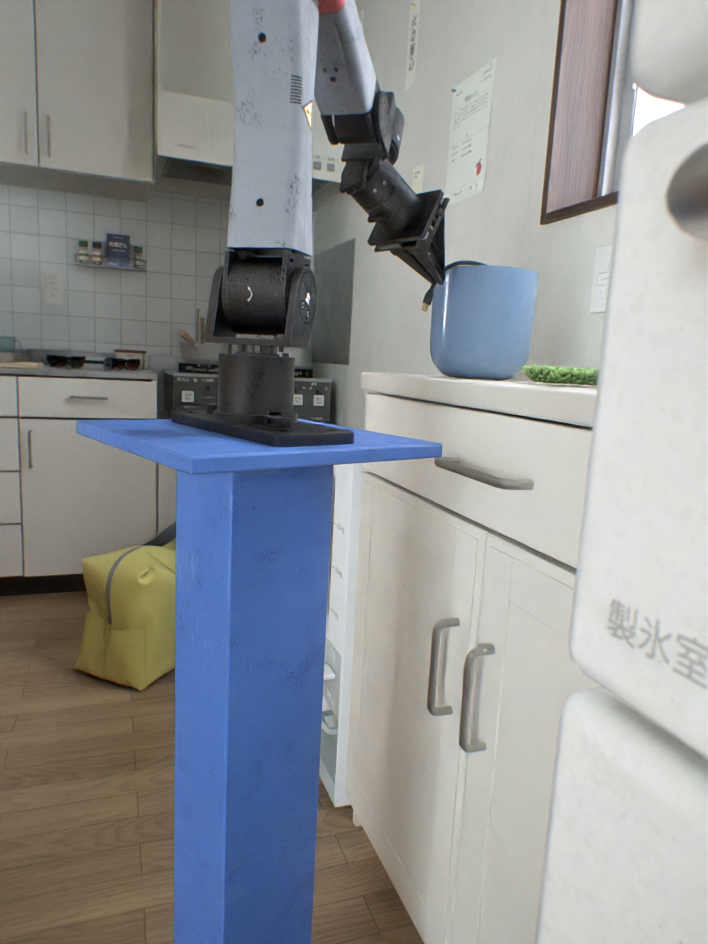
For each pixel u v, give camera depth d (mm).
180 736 623
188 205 2770
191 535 575
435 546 901
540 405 666
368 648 1150
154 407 2340
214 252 2837
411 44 2003
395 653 1040
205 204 2791
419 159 1961
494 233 1583
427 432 927
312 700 604
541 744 686
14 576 2356
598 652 222
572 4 1318
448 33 1787
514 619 730
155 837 1225
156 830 1243
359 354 2450
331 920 1064
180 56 2331
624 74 1364
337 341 2676
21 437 2213
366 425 1148
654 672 200
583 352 1289
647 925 203
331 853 1208
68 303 2682
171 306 2817
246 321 558
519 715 723
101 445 2303
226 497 522
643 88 207
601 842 222
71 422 2257
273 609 560
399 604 1023
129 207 2696
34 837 1209
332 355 2738
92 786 1358
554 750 666
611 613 216
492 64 1577
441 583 892
